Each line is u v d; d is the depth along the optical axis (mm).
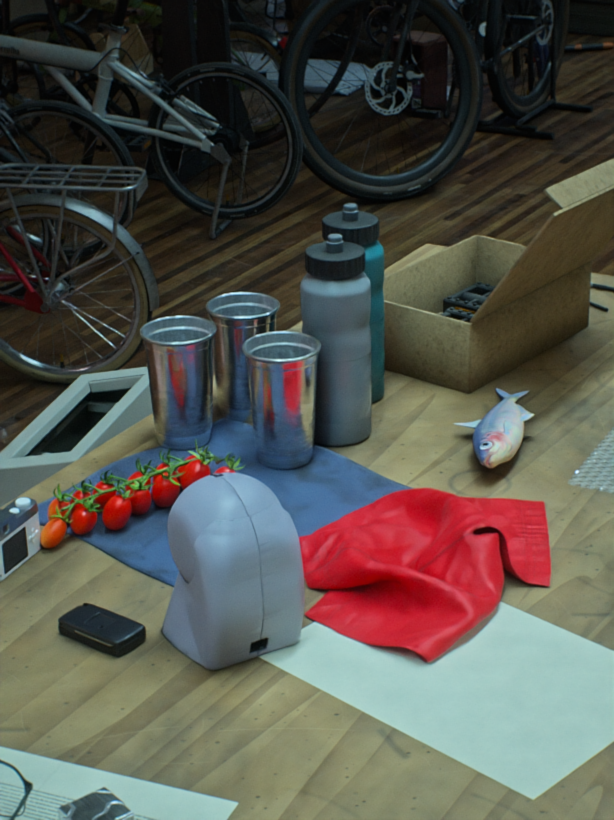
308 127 5298
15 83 6105
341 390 1851
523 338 2062
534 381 2029
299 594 1488
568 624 1547
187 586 1494
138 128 5157
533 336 2079
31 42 5164
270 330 1906
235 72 5036
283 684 1469
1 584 1628
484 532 1662
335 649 1516
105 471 1834
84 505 1691
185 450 1877
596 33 7495
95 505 1703
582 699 1440
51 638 1541
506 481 1800
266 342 1837
